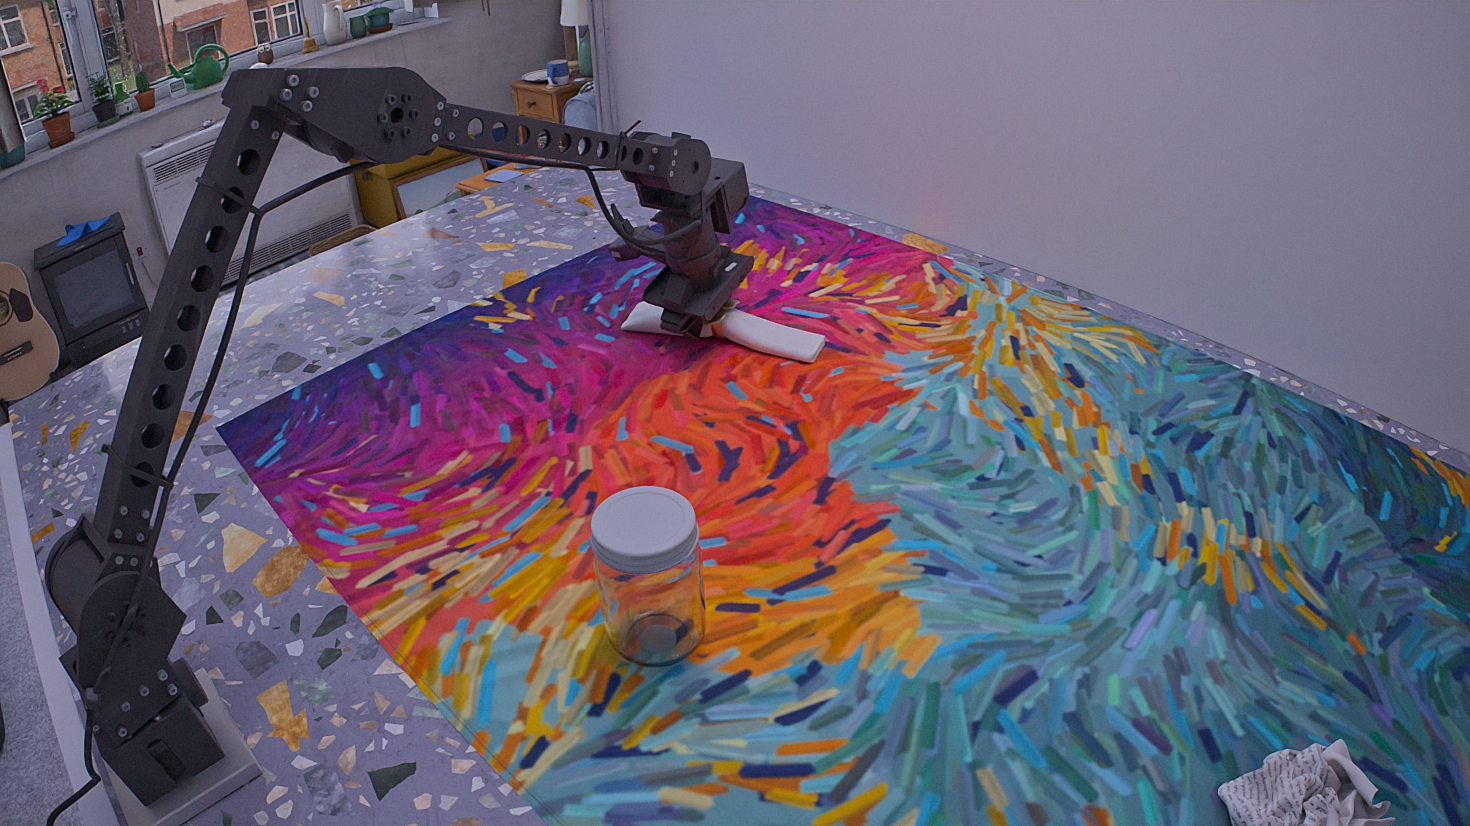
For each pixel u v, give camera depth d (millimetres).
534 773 577
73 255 2489
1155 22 897
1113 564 720
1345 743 529
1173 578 699
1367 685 569
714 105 1494
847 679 640
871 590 715
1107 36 952
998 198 1185
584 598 719
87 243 2510
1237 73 851
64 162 2540
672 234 899
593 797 561
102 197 2719
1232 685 595
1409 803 474
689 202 922
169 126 2823
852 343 1046
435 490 843
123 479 471
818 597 711
